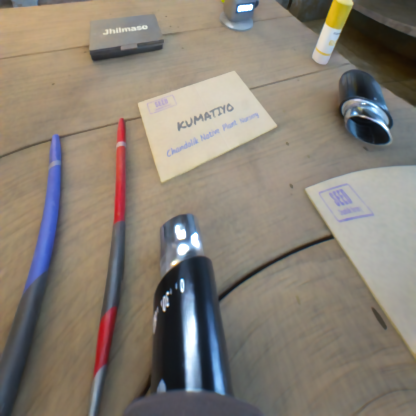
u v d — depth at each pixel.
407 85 1.552
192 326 0.136
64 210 0.198
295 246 0.195
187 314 0.137
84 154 0.233
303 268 0.189
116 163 0.222
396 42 1.818
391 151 0.271
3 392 0.156
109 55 0.343
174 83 0.317
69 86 0.299
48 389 0.160
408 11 1.469
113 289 0.164
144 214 0.198
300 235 0.200
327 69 0.367
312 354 0.171
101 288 0.172
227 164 0.237
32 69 0.317
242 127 0.269
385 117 0.266
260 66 0.359
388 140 0.254
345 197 0.224
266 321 0.171
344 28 2.048
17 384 0.158
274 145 0.257
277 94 0.317
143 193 0.210
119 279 0.168
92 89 0.298
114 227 0.184
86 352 0.162
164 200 0.207
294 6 2.028
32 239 0.190
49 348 0.165
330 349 0.174
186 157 0.236
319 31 1.975
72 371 0.160
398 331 0.187
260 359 0.165
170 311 0.140
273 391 0.162
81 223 0.192
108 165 0.227
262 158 0.244
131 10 0.459
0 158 0.230
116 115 0.271
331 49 0.360
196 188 0.217
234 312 0.170
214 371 0.133
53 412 0.157
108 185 0.213
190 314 0.137
